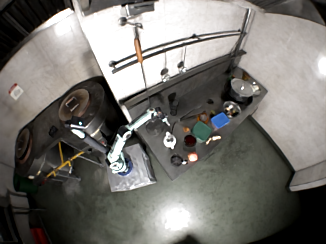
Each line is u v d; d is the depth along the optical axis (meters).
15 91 0.708
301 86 0.852
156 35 0.650
